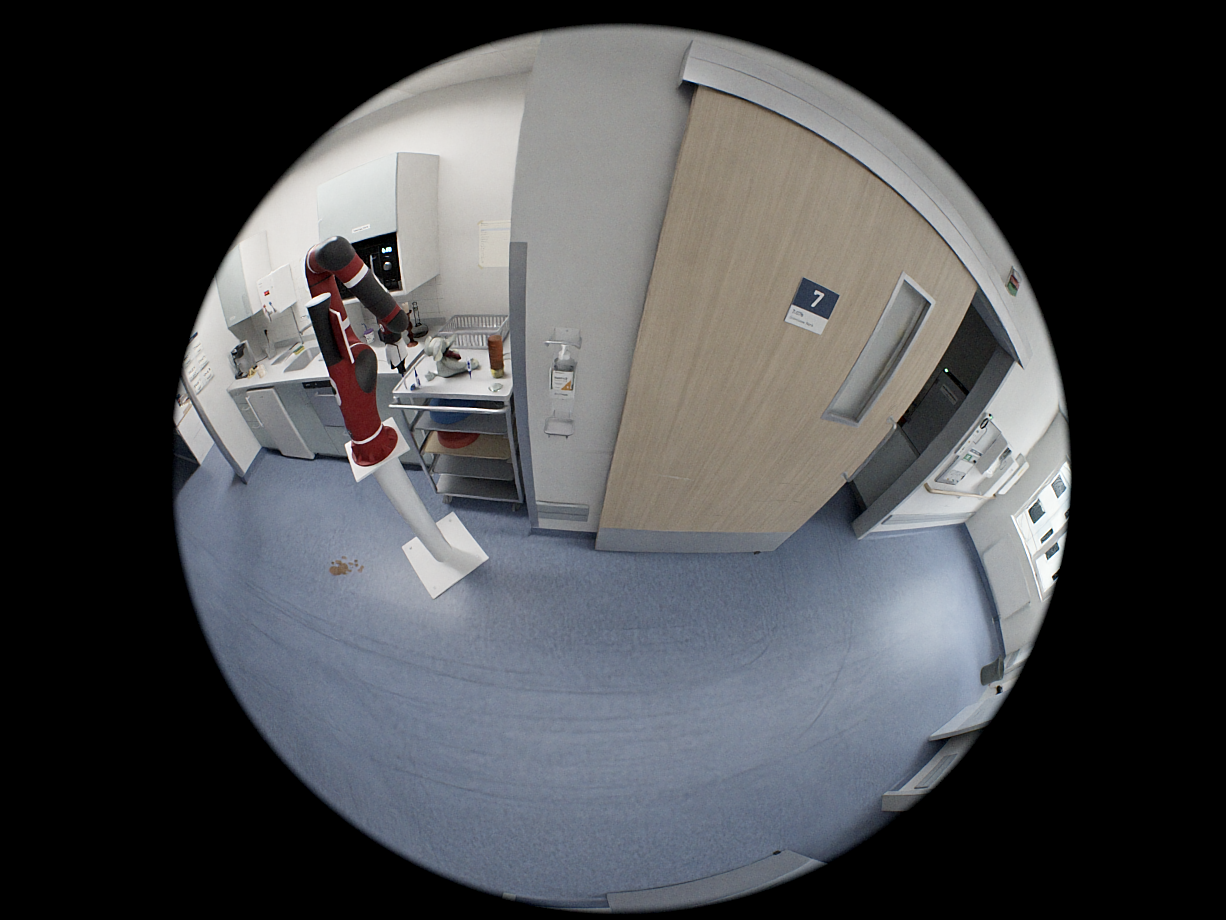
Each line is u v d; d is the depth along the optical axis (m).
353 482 1.770
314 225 0.823
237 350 0.904
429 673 1.149
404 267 1.043
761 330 0.778
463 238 1.277
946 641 1.465
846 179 0.374
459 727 1.000
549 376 0.900
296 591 1.118
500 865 0.435
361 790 0.488
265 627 0.837
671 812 0.826
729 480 1.325
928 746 0.769
